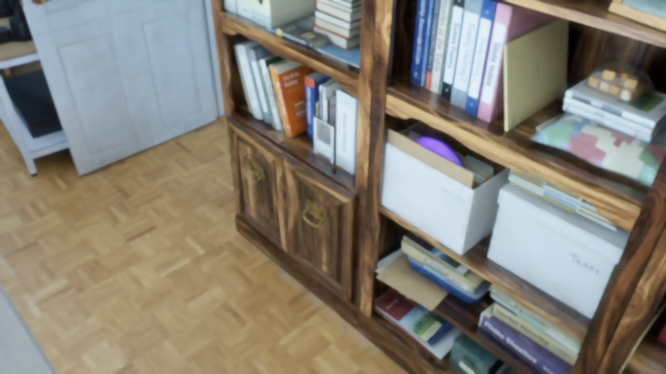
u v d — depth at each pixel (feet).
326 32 5.955
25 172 10.145
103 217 9.163
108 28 9.162
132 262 8.350
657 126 4.002
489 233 5.665
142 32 9.599
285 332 7.345
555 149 4.367
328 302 7.632
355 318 7.269
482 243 5.560
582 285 4.737
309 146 6.934
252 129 7.316
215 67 11.081
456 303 6.165
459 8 4.505
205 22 10.517
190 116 11.102
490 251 5.343
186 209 9.334
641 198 3.884
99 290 7.910
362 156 5.843
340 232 6.678
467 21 4.469
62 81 9.026
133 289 7.927
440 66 4.942
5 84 11.083
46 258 8.410
